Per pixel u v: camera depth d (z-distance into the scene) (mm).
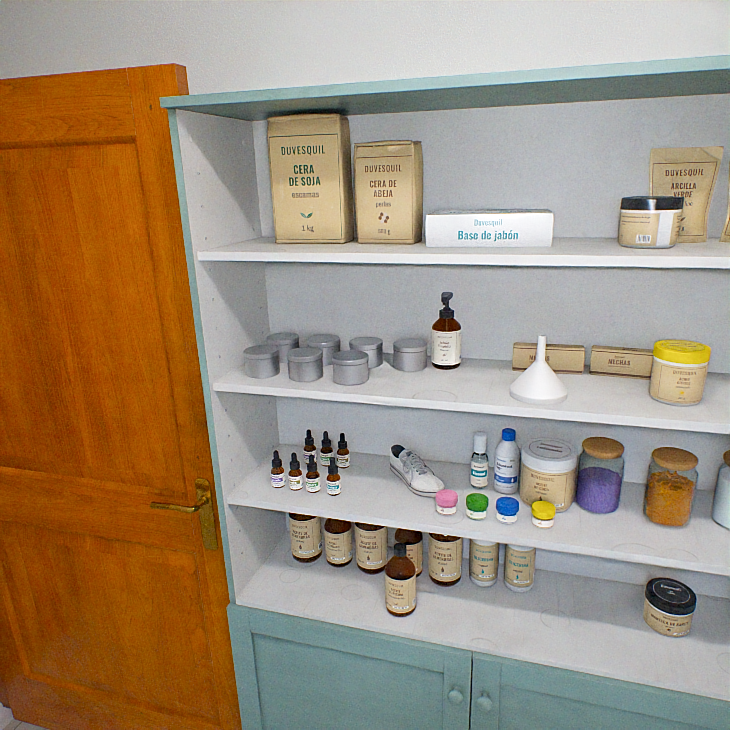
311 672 1416
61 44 1450
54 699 1947
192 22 1342
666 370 1055
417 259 1049
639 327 1255
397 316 1402
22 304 1457
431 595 1424
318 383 1238
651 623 1292
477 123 1219
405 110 1218
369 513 1267
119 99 1208
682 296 1212
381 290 1393
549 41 1156
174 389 1402
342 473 1441
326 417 1546
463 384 1209
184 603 1630
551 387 1096
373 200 1182
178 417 1425
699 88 1004
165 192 1245
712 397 1104
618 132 1152
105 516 1606
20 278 1433
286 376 1288
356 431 1534
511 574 1412
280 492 1362
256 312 1435
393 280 1377
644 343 1262
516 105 1183
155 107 1191
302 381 1246
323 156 1175
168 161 1220
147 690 1798
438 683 1314
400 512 1267
